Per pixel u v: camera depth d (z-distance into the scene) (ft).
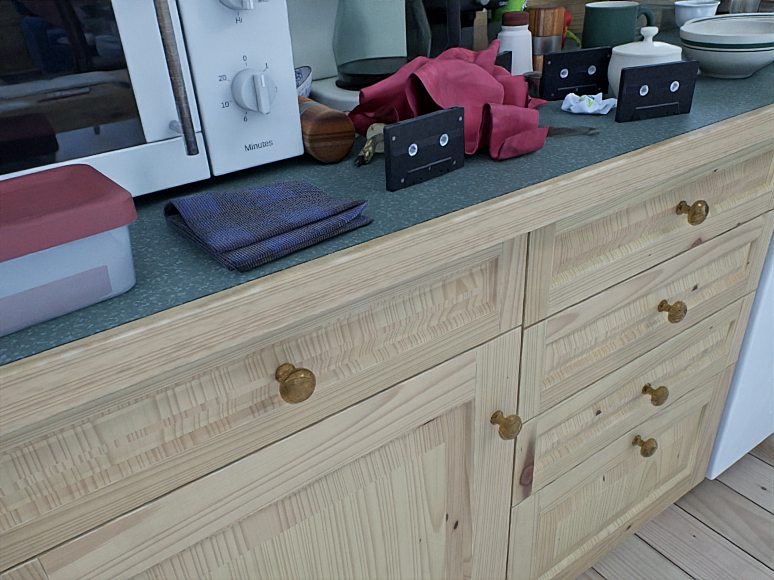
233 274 1.612
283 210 1.827
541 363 2.614
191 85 1.979
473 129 2.319
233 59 2.019
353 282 1.703
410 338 2.138
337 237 1.768
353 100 2.670
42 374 1.325
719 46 2.957
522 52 3.017
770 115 2.611
